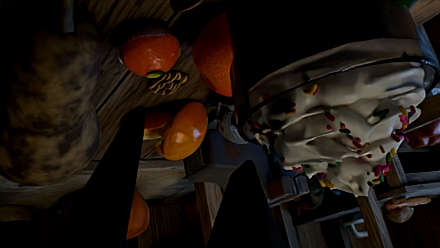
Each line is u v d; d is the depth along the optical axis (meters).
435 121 1.102
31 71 0.273
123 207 0.104
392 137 0.161
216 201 0.797
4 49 0.331
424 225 1.769
